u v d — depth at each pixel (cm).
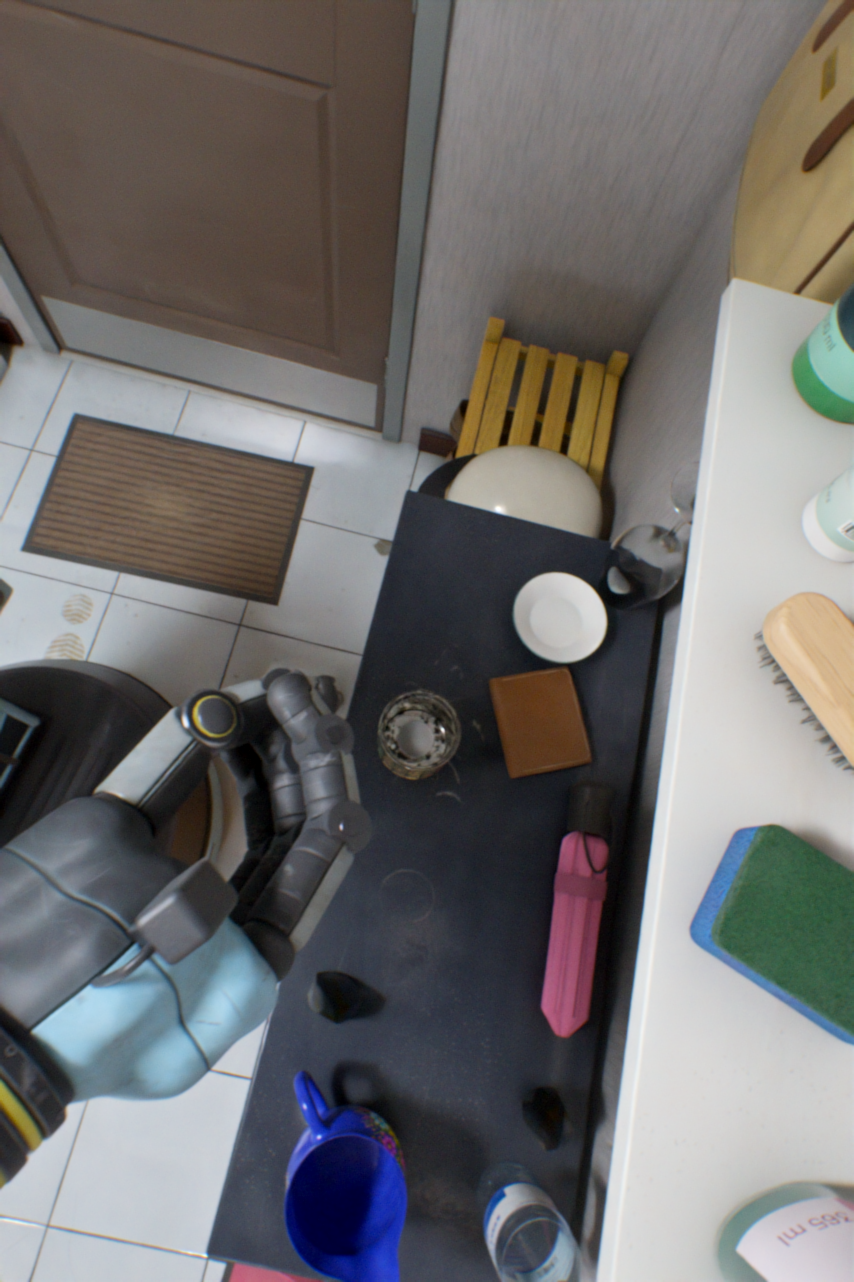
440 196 124.2
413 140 114.9
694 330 110.2
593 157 112.4
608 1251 33.2
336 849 31.7
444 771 81.4
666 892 37.3
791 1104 35.2
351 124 115.9
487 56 102.3
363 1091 71.8
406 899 77.2
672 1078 34.9
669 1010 35.7
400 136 116.1
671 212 118.1
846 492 40.2
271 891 30.0
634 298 135.3
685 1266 32.8
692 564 43.6
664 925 36.8
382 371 169.8
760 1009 36.3
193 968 25.9
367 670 83.5
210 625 174.2
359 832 32.9
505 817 80.8
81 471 180.4
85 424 184.0
